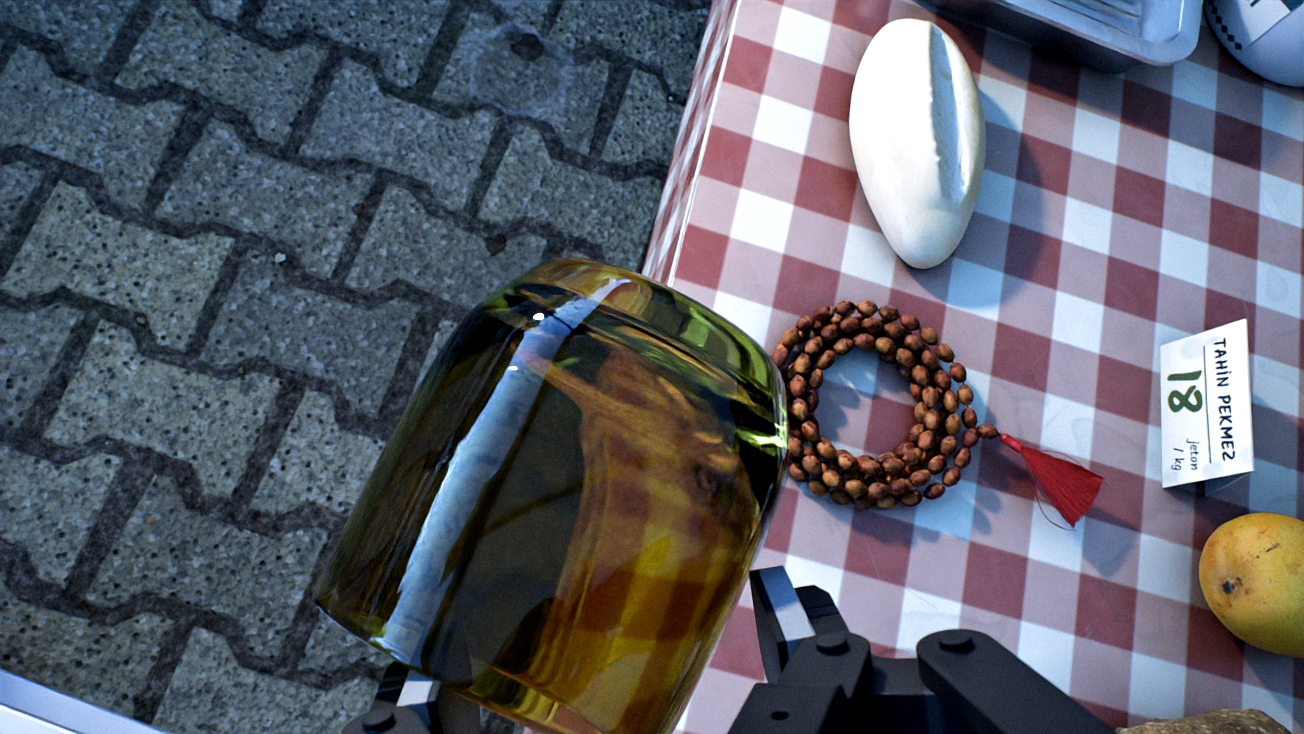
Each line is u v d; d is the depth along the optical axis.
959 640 0.173
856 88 0.641
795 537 0.573
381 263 1.353
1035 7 0.661
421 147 1.412
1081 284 0.660
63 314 1.254
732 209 0.626
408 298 1.349
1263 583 0.561
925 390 0.599
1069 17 0.664
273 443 1.262
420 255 1.367
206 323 1.288
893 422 0.606
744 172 0.635
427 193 1.397
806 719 0.150
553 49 1.502
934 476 0.601
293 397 1.283
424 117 1.426
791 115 0.654
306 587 1.219
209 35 1.398
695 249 0.613
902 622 0.571
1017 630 0.583
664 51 1.536
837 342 0.596
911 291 0.634
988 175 0.671
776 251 0.623
